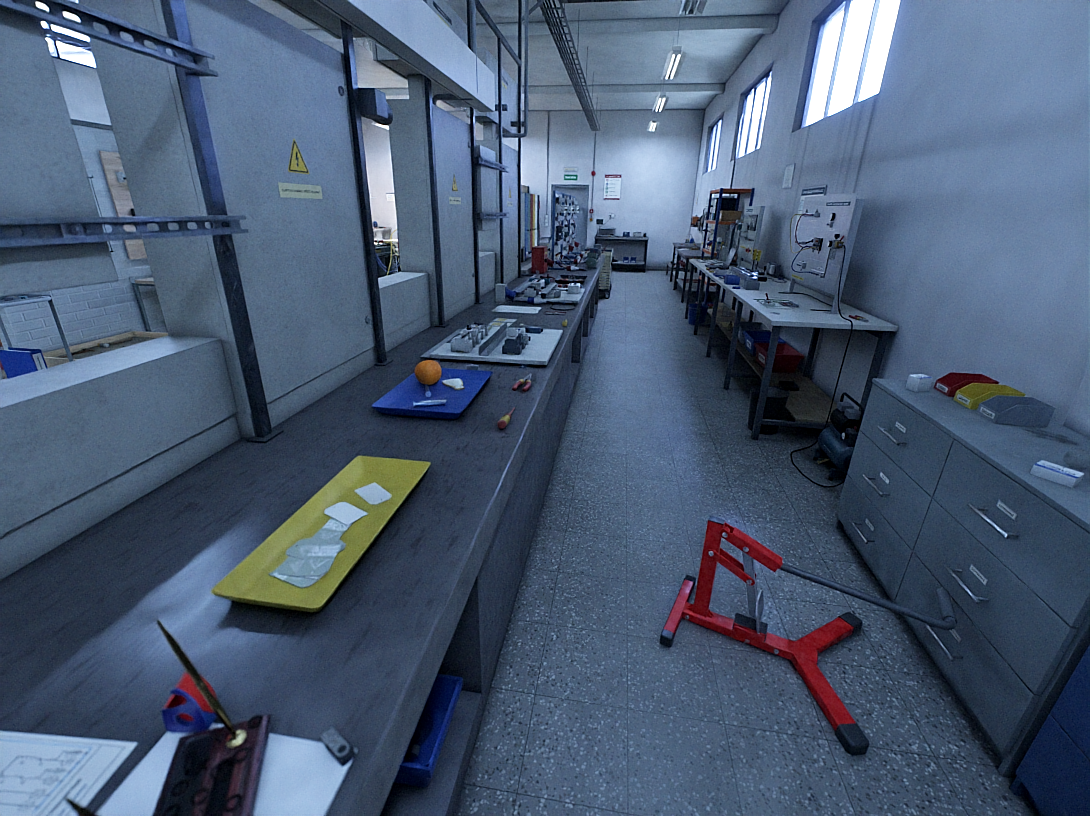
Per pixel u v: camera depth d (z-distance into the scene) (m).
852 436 2.836
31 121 0.792
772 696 1.630
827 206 3.565
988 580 1.483
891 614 1.975
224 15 1.204
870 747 1.479
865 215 3.575
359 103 1.785
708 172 10.697
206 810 0.528
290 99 1.458
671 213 12.816
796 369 4.496
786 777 1.396
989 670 1.454
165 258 1.258
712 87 9.518
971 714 1.575
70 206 0.856
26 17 0.775
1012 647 1.381
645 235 12.946
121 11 1.059
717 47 7.448
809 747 1.476
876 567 2.086
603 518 2.555
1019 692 1.347
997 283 2.277
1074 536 1.225
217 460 1.301
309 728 0.640
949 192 2.664
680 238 13.003
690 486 2.869
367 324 2.008
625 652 1.782
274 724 0.644
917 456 1.867
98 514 1.038
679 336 6.324
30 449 0.902
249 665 0.726
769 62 6.462
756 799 1.342
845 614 1.914
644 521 2.537
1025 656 1.337
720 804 1.330
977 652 1.505
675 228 12.933
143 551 0.958
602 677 1.685
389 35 1.737
